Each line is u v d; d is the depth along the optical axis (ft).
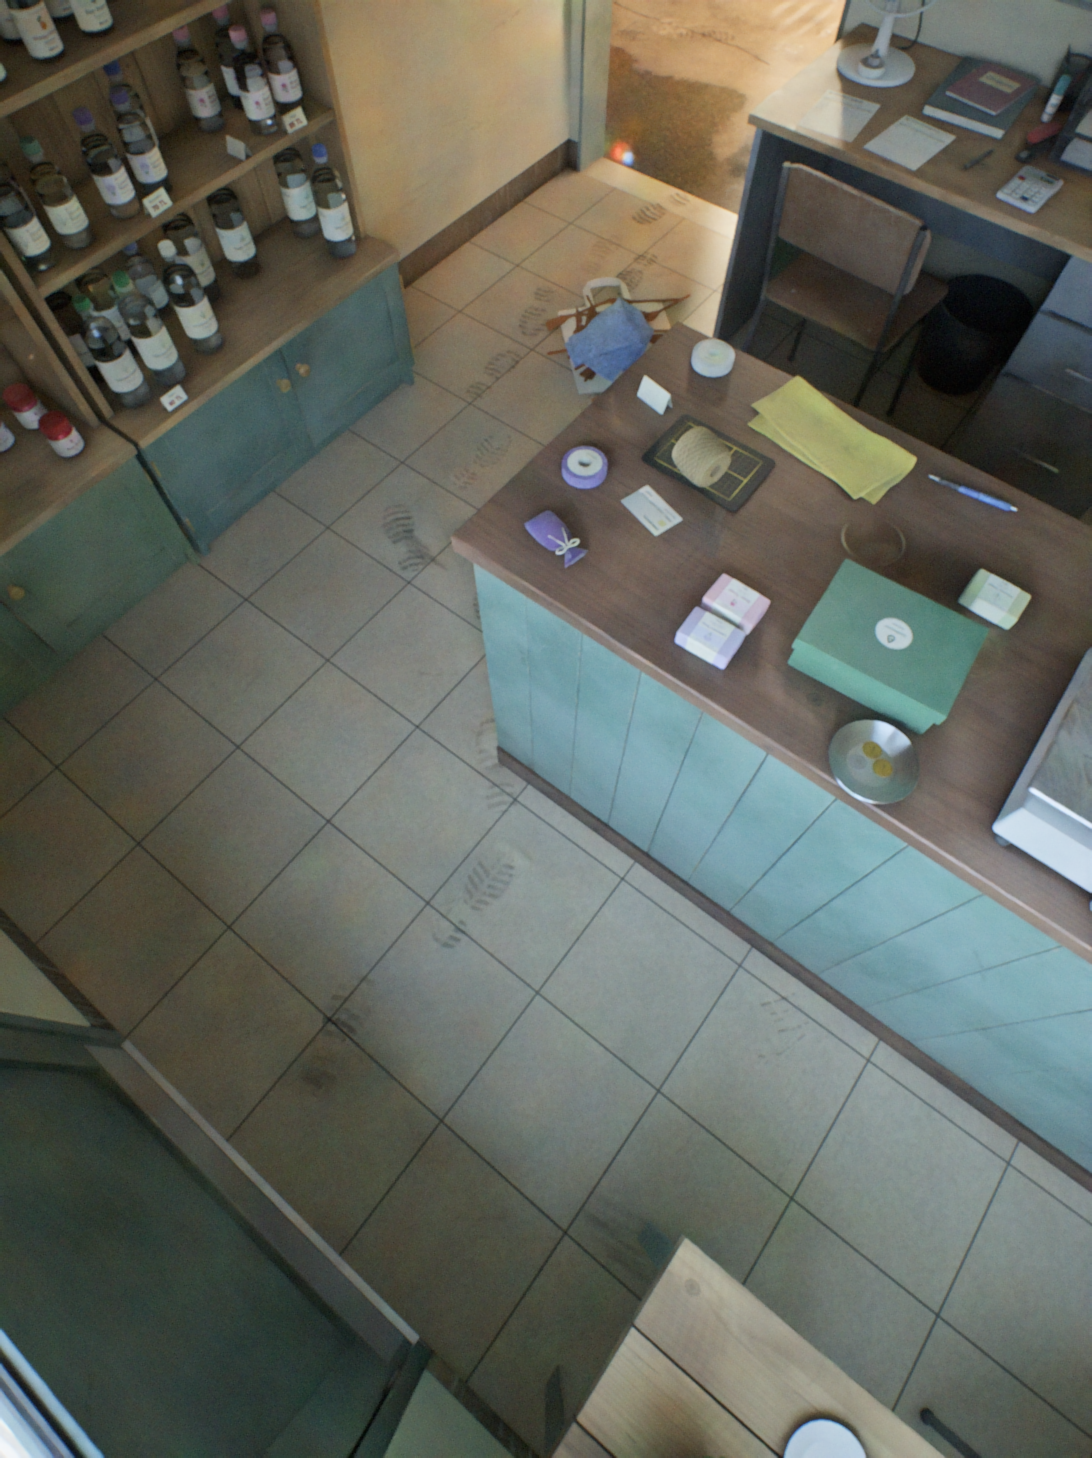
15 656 6.355
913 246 5.672
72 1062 4.640
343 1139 5.323
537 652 4.494
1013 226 5.911
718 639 3.516
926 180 6.082
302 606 7.255
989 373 8.628
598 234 9.725
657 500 3.986
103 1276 3.157
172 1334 3.164
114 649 7.054
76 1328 2.769
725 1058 5.547
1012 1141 5.304
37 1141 3.683
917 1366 4.757
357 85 7.254
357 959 5.853
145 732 6.686
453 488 7.883
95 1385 2.512
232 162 5.914
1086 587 3.753
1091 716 3.060
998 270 8.065
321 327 6.972
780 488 4.026
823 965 5.279
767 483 4.041
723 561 3.820
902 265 5.912
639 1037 5.611
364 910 6.015
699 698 3.506
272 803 6.401
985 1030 4.395
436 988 5.762
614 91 11.240
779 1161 5.260
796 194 6.068
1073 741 3.012
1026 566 3.808
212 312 6.327
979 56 6.889
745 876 4.993
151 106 5.912
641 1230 5.086
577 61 9.233
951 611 3.424
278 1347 3.692
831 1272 4.978
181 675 6.933
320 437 7.752
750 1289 4.941
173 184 5.791
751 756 3.798
